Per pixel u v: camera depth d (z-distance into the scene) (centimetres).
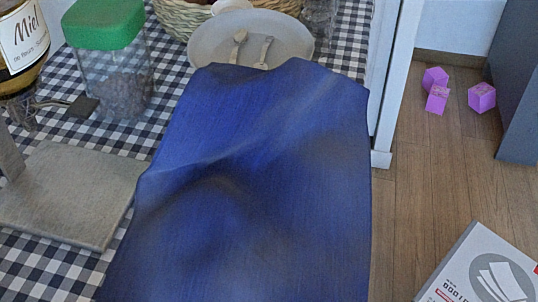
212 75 54.6
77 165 60.7
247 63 60.5
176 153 53.1
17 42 41.6
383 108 149.6
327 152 63.3
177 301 44.0
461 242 109.4
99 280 50.1
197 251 47.8
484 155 168.6
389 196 155.7
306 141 64.8
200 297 43.8
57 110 71.3
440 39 204.2
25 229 53.6
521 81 154.2
